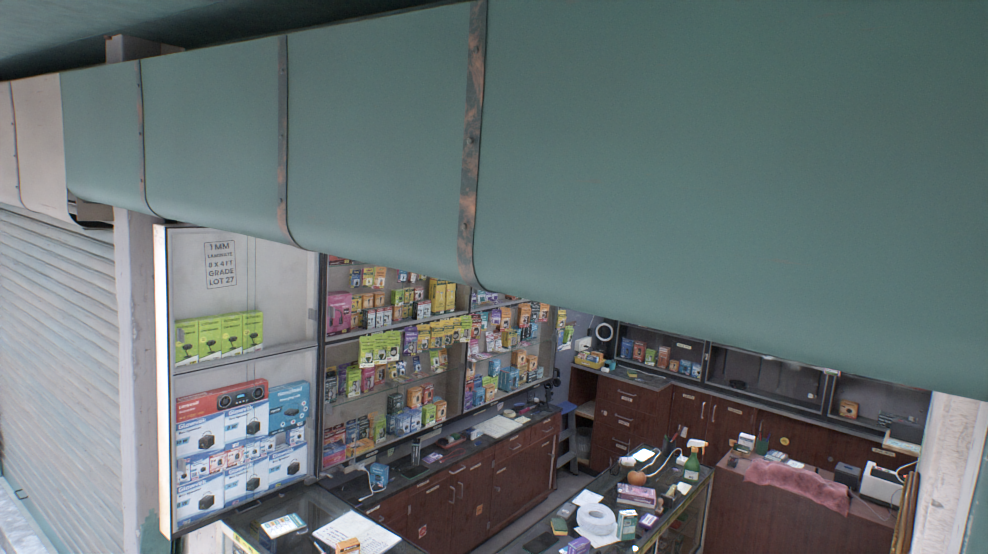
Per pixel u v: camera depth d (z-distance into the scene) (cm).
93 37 202.6
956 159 52.1
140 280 210.1
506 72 82.2
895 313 55.7
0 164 259.4
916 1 52.9
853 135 56.8
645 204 70.9
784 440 416.3
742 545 315.7
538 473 431.3
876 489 291.1
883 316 56.3
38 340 339.9
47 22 184.6
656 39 68.2
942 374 54.9
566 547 240.3
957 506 72.9
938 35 52.2
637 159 71.1
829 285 59.0
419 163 94.5
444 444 358.1
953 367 53.9
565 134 77.1
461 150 88.7
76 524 322.8
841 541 285.3
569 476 487.5
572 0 74.3
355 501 290.7
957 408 73.3
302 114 113.6
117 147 174.1
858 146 56.6
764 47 61.1
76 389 304.2
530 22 78.7
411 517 319.0
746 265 63.9
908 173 54.3
